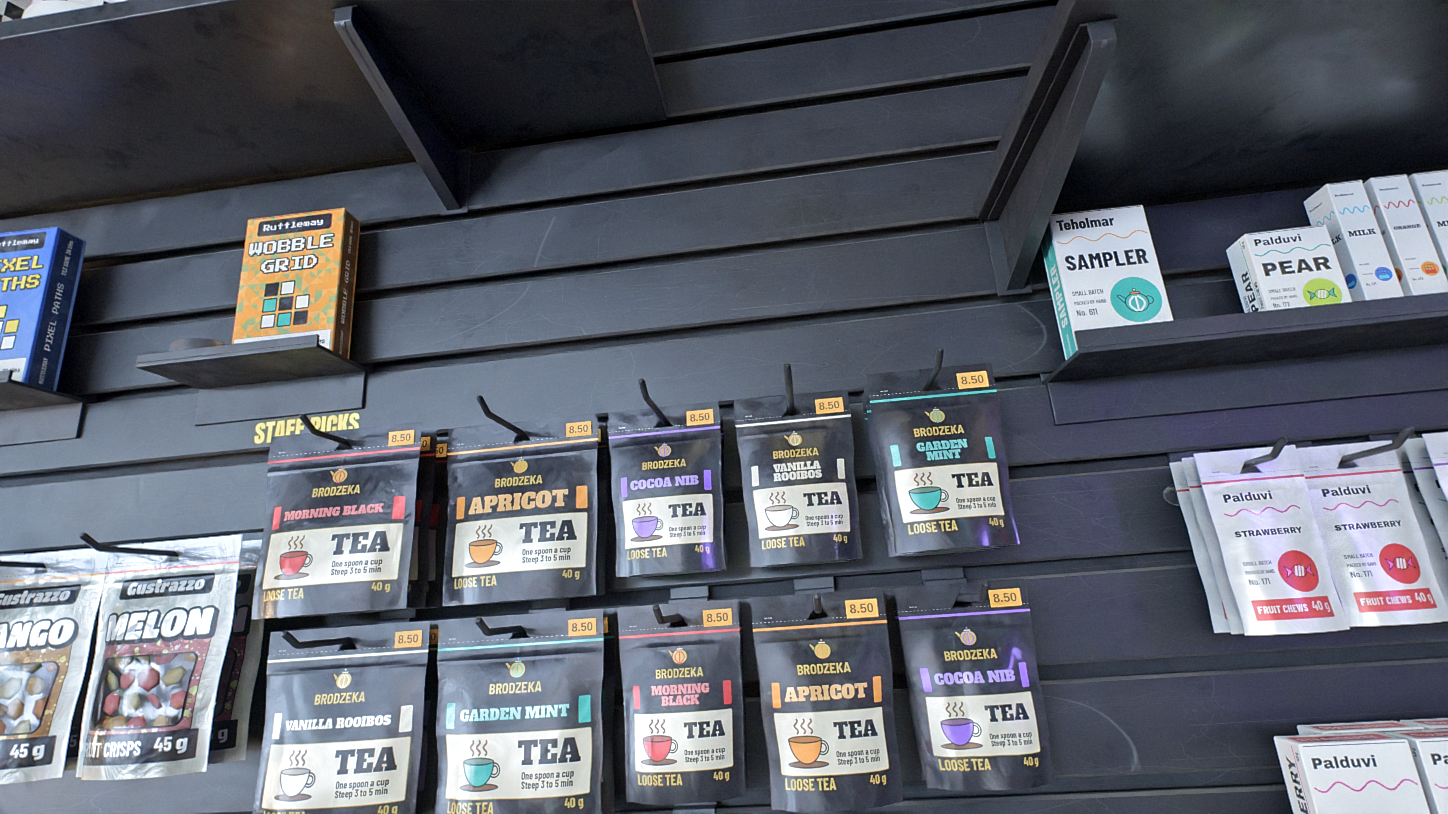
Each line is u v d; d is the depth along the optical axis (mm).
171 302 697
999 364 577
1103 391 557
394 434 542
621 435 547
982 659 470
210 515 628
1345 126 518
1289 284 515
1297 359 545
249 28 546
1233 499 471
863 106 661
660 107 665
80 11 536
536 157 691
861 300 608
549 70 610
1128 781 500
